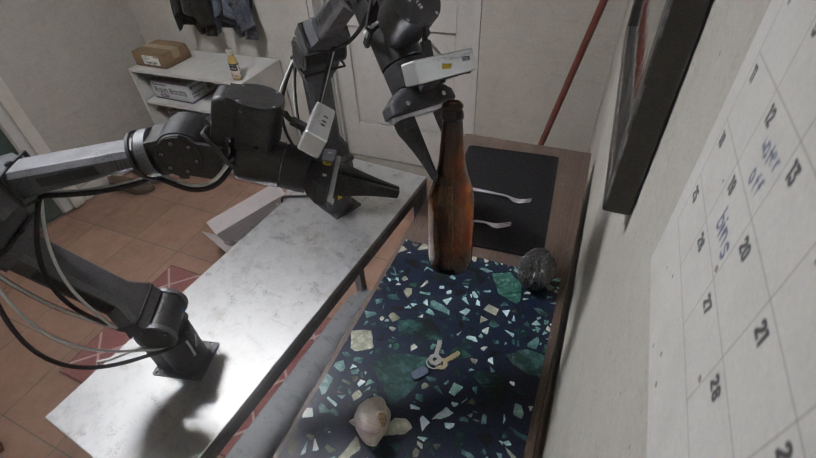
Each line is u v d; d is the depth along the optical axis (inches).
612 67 59.31
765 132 5.64
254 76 86.20
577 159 45.89
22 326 73.92
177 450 26.21
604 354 14.21
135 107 106.54
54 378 66.04
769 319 4.46
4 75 80.43
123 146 19.30
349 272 36.28
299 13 83.53
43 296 78.83
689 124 10.45
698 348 6.15
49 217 94.42
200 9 85.35
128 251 86.51
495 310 32.19
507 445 25.10
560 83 72.81
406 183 44.87
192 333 28.83
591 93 71.86
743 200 5.84
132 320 25.19
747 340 4.81
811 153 4.41
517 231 38.21
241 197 97.52
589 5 63.80
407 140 20.69
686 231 8.06
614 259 17.07
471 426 26.04
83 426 27.63
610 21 64.06
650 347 8.54
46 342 71.15
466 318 31.82
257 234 40.42
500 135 83.59
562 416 20.97
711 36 10.28
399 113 20.03
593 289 21.36
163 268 82.37
